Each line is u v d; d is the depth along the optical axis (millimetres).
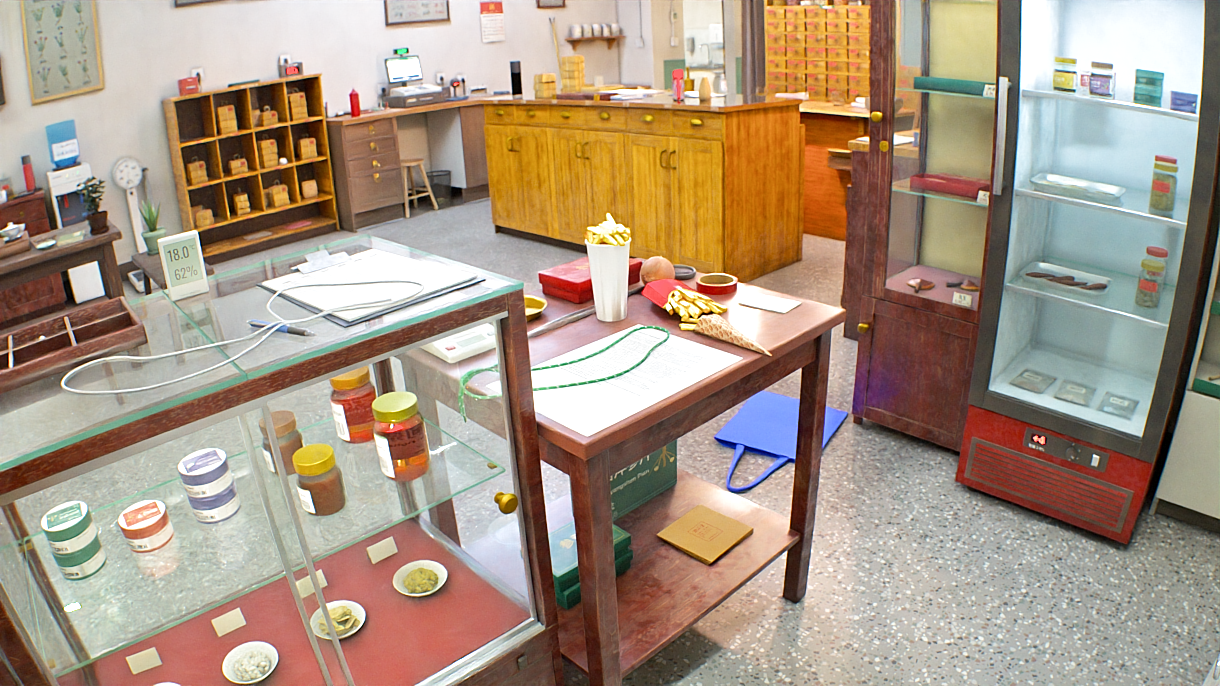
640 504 1843
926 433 2361
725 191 3776
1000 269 1857
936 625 1647
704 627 1726
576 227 4688
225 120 4990
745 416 2643
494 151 5079
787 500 2196
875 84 2122
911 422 2394
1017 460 1975
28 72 4026
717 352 1333
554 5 7063
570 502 1872
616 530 1593
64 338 887
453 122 6206
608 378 1248
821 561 1921
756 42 6837
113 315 1004
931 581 1797
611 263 1444
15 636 633
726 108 3589
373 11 5830
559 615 1490
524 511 1176
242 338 885
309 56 5565
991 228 1842
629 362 1311
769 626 1712
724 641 1677
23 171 4141
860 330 2406
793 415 2626
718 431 2607
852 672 1545
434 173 6499
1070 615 1598
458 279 1043
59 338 882
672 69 7757
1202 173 1375
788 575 1765
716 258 3931
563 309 1578
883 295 2338
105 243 3064
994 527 1972
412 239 5390
